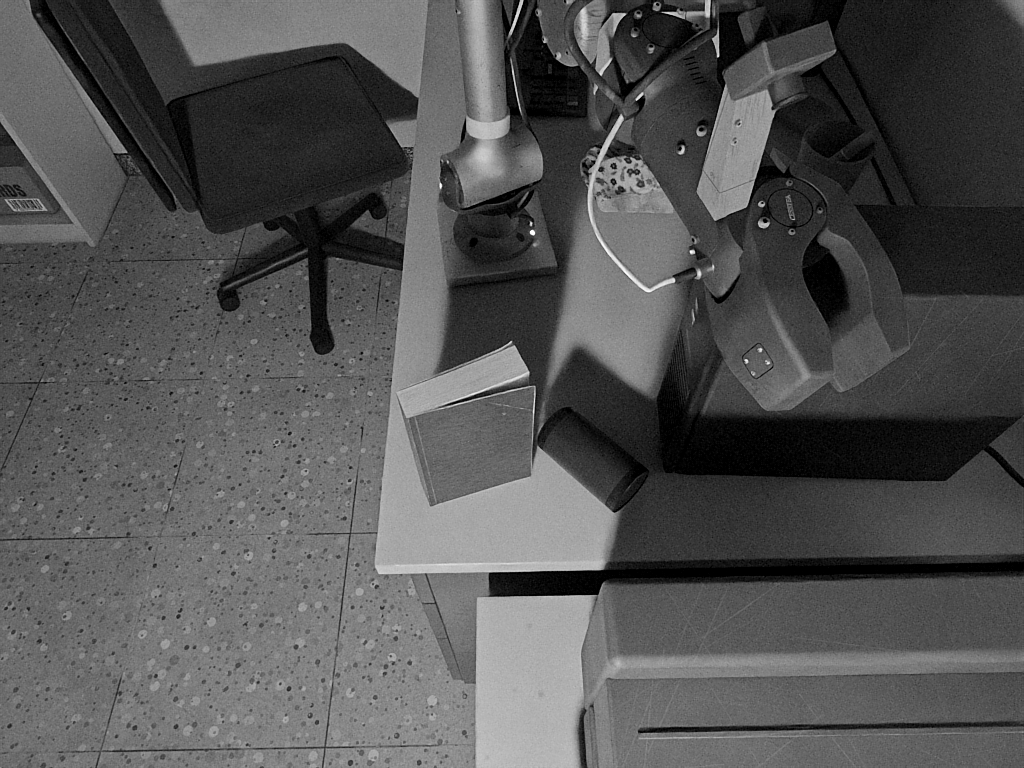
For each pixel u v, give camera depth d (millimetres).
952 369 542
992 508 696
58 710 1288
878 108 1054
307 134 1499
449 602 845
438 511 703
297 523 1487
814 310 374
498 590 808
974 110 839
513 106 1051
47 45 1766
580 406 770
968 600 458
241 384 1690
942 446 644
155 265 1917
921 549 673
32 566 1443
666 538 683
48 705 1293
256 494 1526
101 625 1373
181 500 1521
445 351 815
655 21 444
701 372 566
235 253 1938
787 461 680
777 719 455
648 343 817
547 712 616
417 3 1709
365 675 1314
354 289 1856
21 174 1797
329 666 1324
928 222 514
